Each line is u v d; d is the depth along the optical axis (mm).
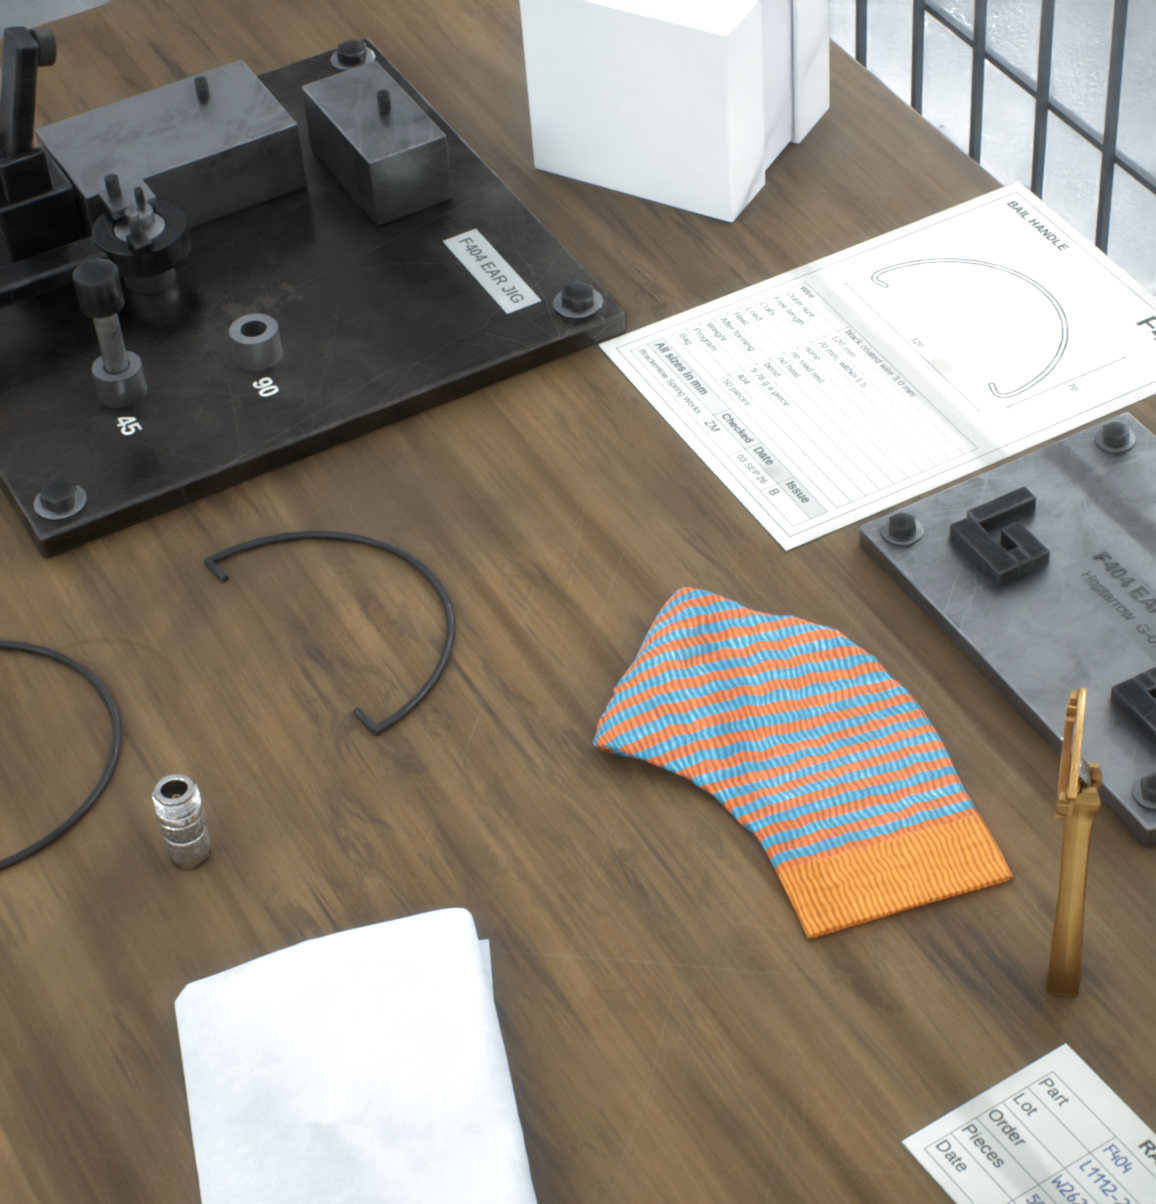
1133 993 905
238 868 967
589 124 1221
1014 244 1193
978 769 979
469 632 1044
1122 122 2623
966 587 1030
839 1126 874
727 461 1104
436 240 1201
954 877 940
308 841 974
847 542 1066
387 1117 867
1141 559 1035
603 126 1218
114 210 1173
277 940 942
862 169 1240
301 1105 878
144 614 1061
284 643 1045
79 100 1318
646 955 928
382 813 981
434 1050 882
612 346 1159
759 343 1155
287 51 1337
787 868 947
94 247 1167
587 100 1213
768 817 964
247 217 1222
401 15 1354
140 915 954
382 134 1202
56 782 1001
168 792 954
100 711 1026
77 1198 872
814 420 1118
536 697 1017
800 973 919
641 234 1215
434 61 1323
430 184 1211
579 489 1098
